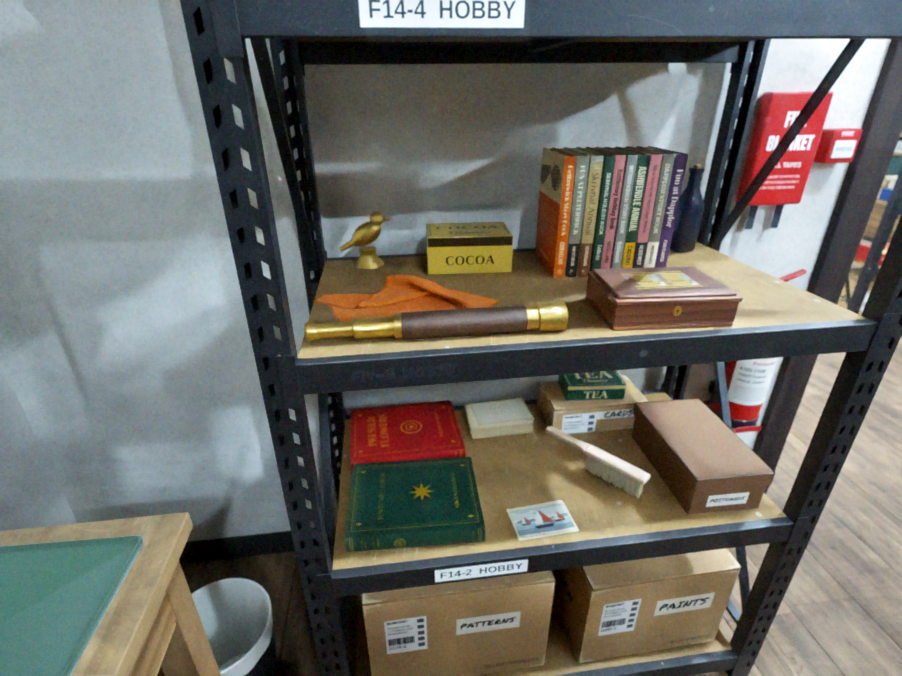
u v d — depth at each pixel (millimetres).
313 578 985
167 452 1532
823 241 1503
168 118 1135
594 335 857
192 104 1129
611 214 1067
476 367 817
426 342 840
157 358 1391
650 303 847
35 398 1396
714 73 1247
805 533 1150
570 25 614
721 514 1137
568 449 1351
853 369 945
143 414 1463
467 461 1244
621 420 1417
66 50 1055
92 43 1055
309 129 1140
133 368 1395
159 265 1278
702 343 856
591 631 1267
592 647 1300
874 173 1399
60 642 629
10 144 1117
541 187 1207
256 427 1534
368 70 1145
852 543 1784
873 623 1515
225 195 648
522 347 817
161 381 1423
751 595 1267
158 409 1462
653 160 1018
